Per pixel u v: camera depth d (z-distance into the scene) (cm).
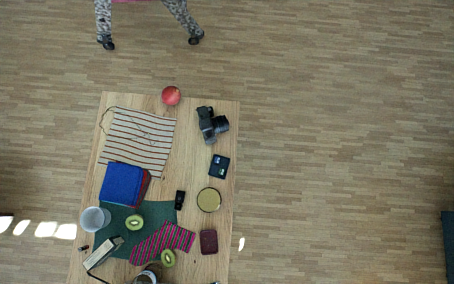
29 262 155.4
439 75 191.1
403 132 180.1
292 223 164.4
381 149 176.9
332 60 191.7
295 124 179.6
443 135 180.3
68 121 176.3
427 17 202.6
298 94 184.8
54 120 176.3
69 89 181.7
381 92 186.7
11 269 154.2
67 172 168.4
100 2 149.7
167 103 98.5
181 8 159.9
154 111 102.1
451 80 190.4
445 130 181.2
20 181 166.3
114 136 99.3
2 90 180.4
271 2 202.1
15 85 181.4
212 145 99.5
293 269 158.2
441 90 188.3
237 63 189.2
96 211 91.1
